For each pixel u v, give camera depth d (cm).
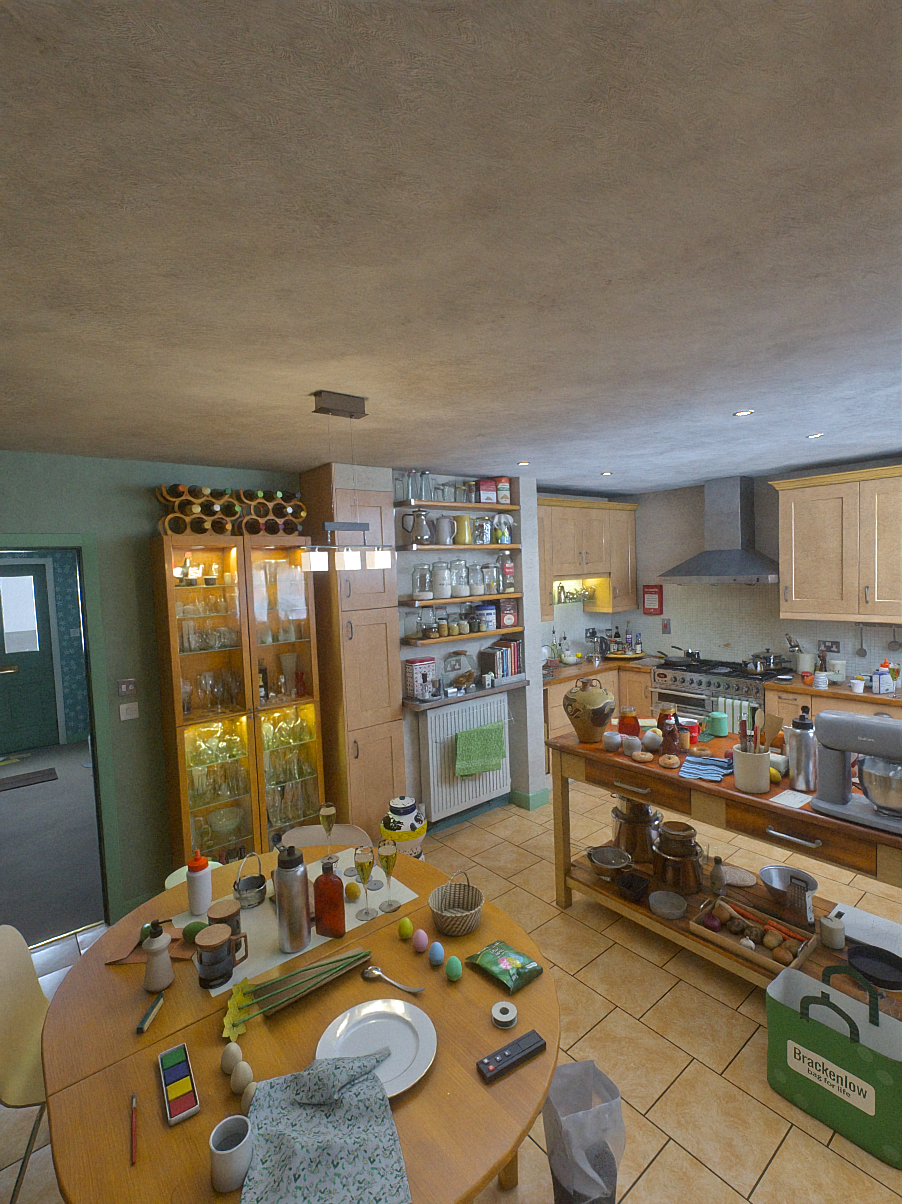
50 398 196.1
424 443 288.9
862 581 379.9
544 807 424.7
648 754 259.9
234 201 96.7
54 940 288.5
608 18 66.7
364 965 155.5
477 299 135.5
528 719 418.7
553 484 456.1
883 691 362.5
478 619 390.5
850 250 119.9
